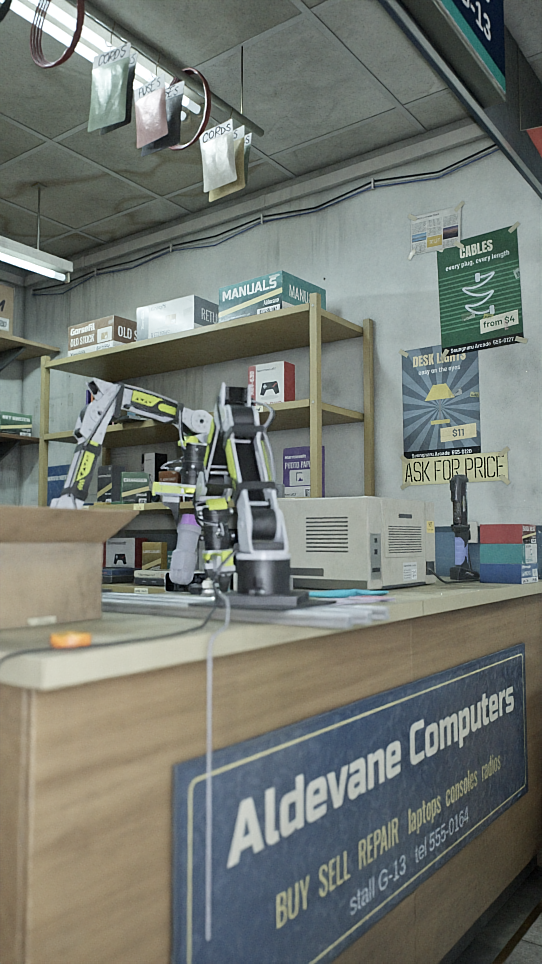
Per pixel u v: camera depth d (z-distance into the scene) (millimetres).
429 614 1671
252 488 1342
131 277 3762
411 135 2854
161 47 2342
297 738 1273
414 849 1606
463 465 2656
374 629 1524
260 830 1180
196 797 1065
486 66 1892
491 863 1981
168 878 1025
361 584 1890
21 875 858
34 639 1004
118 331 3291
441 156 2783
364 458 2859
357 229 2982
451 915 1763
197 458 1762
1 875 880
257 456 1449
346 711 1406
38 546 1179
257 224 3275
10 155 3001
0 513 1040
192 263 3514
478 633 1979
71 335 3449
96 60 1897
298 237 3154
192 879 1051
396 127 2798
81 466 1609
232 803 1128
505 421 2578
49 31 2142
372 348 2893
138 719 994
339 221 3036
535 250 2552
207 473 1637
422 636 1704
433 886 1692
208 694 1054
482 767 1938
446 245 2746
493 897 1982
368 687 1494
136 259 3737
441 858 1713
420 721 1657
